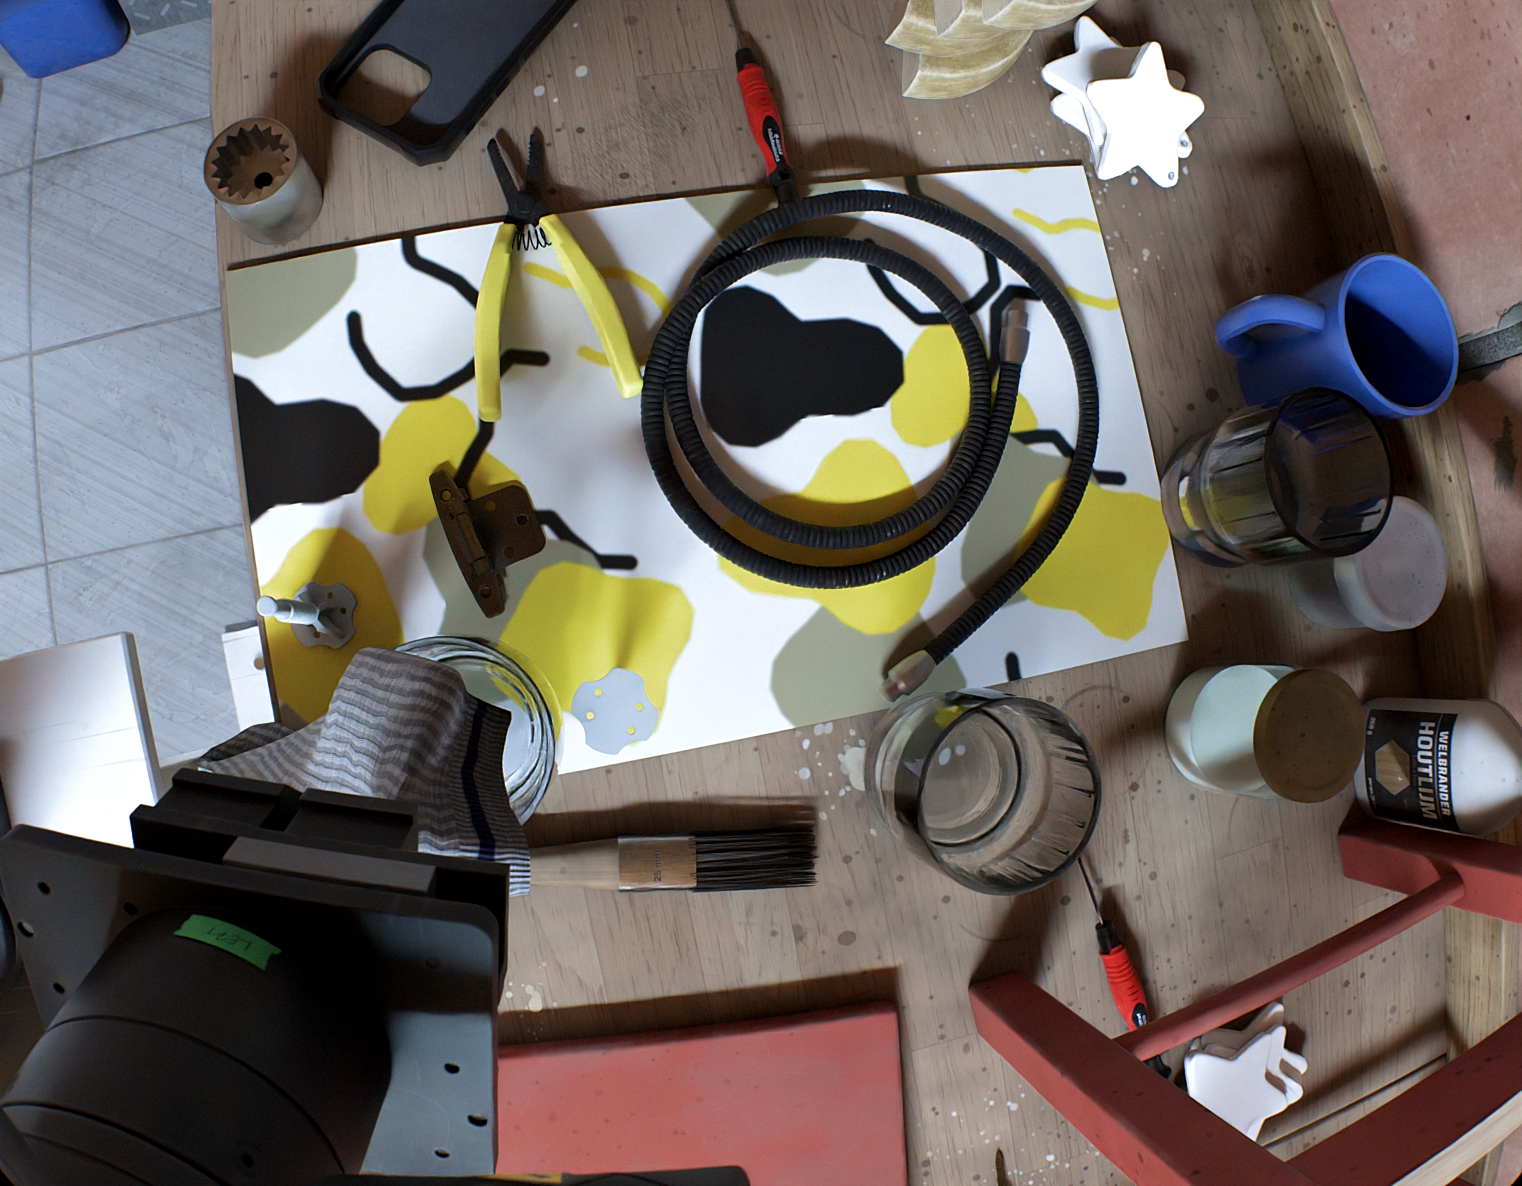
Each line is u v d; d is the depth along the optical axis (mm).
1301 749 403
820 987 447
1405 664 511
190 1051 130
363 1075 158
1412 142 459
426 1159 183
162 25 1269
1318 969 384
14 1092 114
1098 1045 361
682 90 466
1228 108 518
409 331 434
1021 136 493
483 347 417
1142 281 498
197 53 1288
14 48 1132
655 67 465
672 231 457
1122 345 489
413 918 164
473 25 446
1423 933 503
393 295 434
